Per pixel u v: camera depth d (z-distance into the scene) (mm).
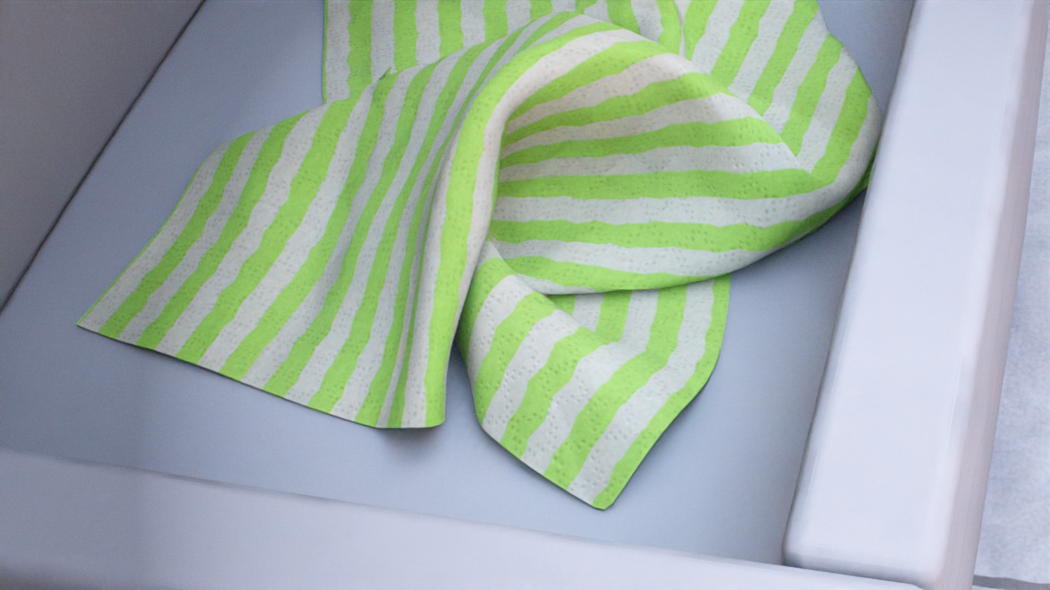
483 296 488
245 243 532
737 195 515
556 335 483
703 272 522
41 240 539
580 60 484
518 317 484
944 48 448
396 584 340
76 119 547
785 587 341
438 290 474
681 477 483
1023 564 708
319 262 533
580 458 478
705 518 475
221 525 349
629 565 344
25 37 505
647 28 548
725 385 505
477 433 493
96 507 351
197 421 495
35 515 350
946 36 451
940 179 416
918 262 398
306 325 518
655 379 491
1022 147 533
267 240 533
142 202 556
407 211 509
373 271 514
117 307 523
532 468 485
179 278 529
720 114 502
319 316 519
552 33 498
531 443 481
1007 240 496
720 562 346
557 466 479
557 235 530
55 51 525
